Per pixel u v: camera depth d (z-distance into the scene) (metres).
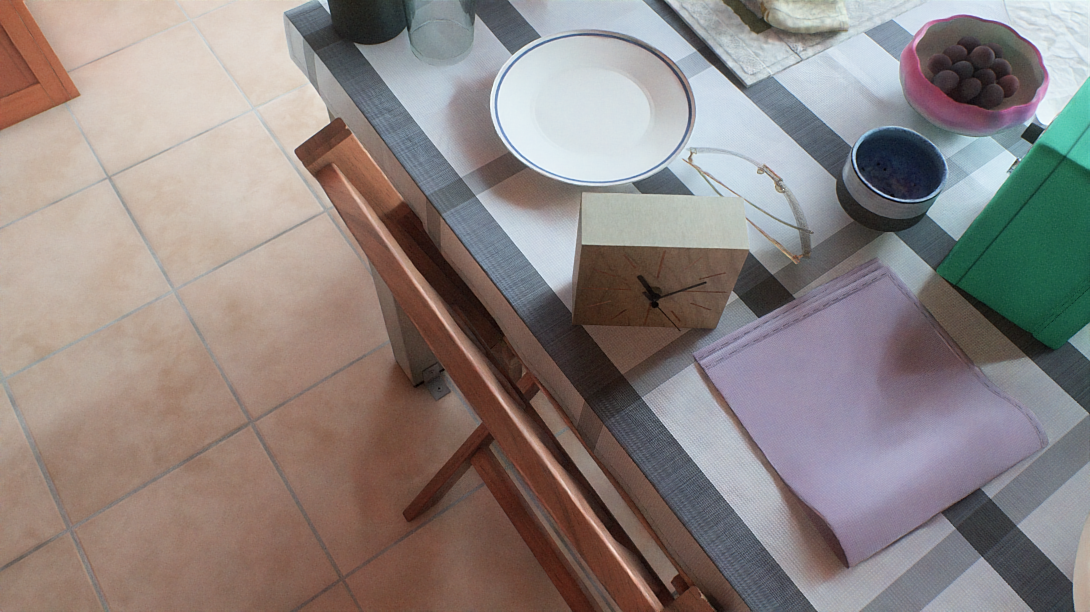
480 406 0.559
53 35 1.951
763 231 0.763
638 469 0.668
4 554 1.387
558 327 0.725
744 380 0.701
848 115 0.847
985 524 0.650
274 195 1.745
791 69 0.876
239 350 1.574
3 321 1.593
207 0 2.016
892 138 0.772
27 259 1.660
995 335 0.730
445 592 1.372
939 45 0.861
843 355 0.714
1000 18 0.918
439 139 0.822
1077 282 0.659
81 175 1.760
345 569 1.386
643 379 0.703
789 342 0.719
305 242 1.691
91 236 1.688
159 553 1.393
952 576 0.631
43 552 1.390
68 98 1.852
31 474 1.453
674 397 0.696
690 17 0.904
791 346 0.717
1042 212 0.640
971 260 0.716
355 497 1.444
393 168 0.833
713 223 0.633
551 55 0.864
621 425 0.683
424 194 0.790
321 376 1.551
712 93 0.858
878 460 0.663
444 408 1.526
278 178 1.766
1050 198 0.628
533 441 0.551
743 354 0.712
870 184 0.793
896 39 0.900
